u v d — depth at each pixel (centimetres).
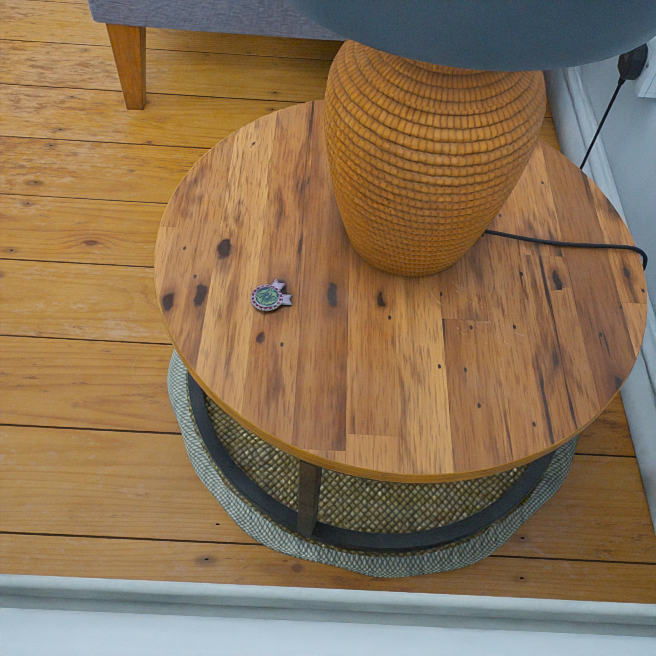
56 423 95.9
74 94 137.6
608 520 91.6
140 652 13.8
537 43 42.5
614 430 99.5
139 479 91.8
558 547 89.2
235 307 74.0
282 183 85.4
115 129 132.1
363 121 59.6
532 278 78.4
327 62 148.0
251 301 73.9
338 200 72.2
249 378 69.0
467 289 77.0
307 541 87.5
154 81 141.3
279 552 87.0
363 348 71.7
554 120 138.9
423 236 67.9
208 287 75.4
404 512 90.3
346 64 61.5
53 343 103.4
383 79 58.5
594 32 42.8
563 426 67.5
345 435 65.8
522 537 89.7
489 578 86.4
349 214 71.1
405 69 57.4
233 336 71.8
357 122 60.5
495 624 25.6
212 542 87.4
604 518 91.7
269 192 84.4
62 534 87.1
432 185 60.9
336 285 76.4
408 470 64.0
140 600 25.2
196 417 94.4
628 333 74.5
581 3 40.9
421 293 76.3
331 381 69.2
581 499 93.1
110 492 90.5
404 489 92.1
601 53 44.4
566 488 94.0
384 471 63.9
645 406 94.9
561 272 79.1
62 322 105.7
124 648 13.8
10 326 104.9
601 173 115.4
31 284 109.7
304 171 86.9
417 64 56.6
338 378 69.5
